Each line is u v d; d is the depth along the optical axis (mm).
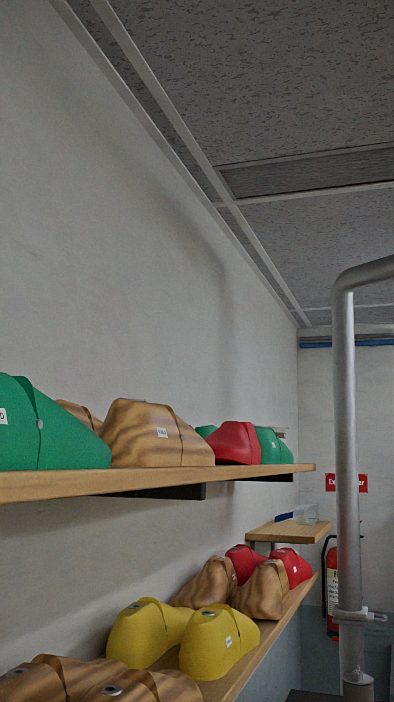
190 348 1476
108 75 1079
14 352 789
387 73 1069
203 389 1563
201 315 1572
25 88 837
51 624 847
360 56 1026
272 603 1196
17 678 644
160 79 1097
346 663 1610
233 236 1851
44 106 883
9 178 794
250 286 2137
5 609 750
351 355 1754
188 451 755
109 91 1095
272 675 2232
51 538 855
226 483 1737
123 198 1135
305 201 1605
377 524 2851
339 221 1735
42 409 465
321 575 2889
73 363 933
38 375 840
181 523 1366
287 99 1152
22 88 830
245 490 1950
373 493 2880
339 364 1750
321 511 2939
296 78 1088
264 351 2325
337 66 1053
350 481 1686
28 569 800
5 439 413
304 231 1816
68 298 927
